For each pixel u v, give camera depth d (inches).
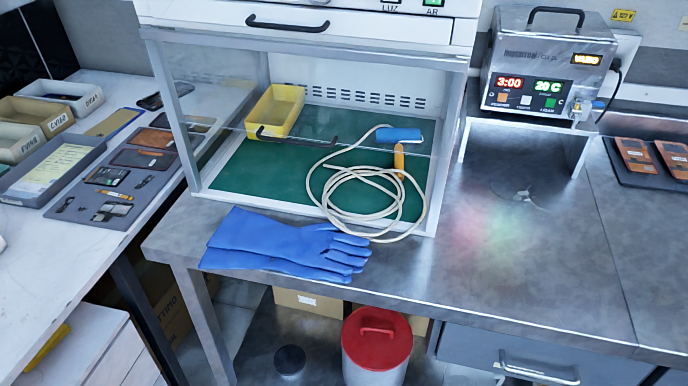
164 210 69.47
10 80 46.09
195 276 35.96
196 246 31.73
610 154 40.32
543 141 42.34
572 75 32.84
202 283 37.38
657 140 40.88
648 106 41.41
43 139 41.23
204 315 38.75
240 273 30.90
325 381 49.66
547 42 31.77
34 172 38.20
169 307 57.52
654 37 37.60
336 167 37.58
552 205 35.26
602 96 41.41
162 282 57.34
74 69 53.89
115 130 43.54
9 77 45.95
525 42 32.13
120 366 36.16
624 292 28.75
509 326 27.52
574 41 31.30
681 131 40.92
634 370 27.60
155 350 42.56
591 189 36.93
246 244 31.07
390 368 42.79
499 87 34.74
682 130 40.84
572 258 30.98
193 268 31.94
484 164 39.46
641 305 27.98
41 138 40.99
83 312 35.85
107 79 52.46
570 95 33.85
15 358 25.20
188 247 31.66
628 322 27.02
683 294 28.64
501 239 32.37
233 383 48.47
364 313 47.61
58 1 49.49
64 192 36.48
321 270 29.74
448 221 33.81
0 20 44.10
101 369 33.87
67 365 32.36
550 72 33.08
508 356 29.86
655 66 39.05
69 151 40.65
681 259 30.94
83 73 53.69
